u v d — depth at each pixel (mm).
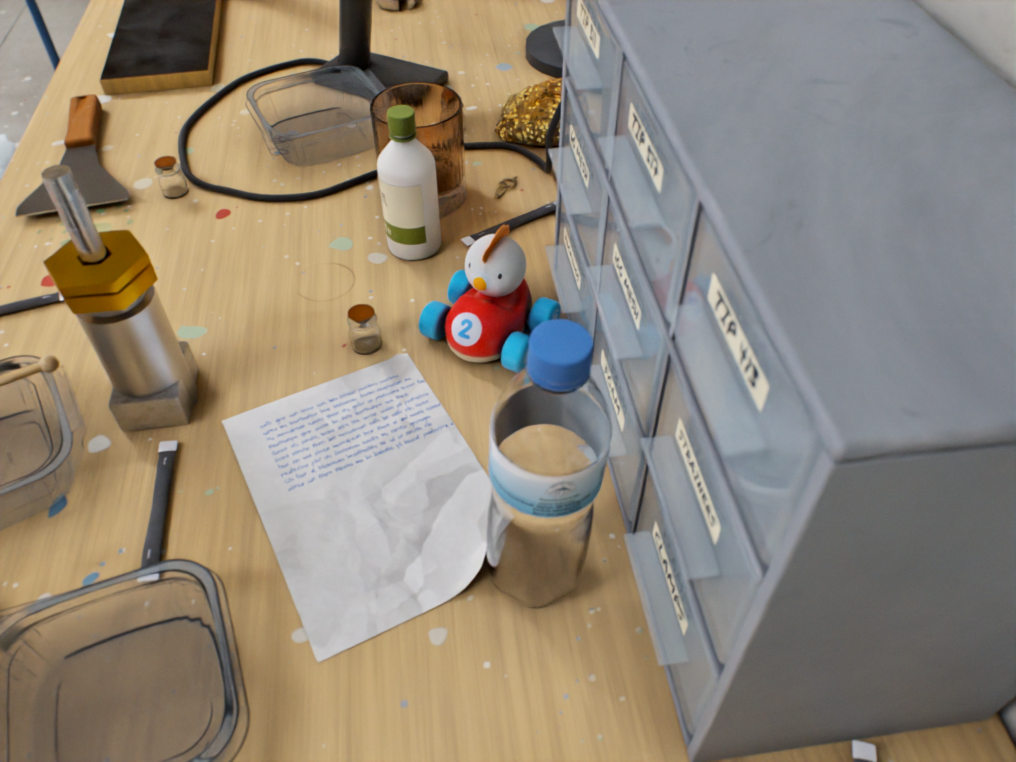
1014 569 312
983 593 325
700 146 348
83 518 542
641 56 405
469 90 936
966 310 277
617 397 512
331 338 658
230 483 561
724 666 376
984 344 266
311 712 455
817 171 335
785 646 336
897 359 261
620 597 502
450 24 1054
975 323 273
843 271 291
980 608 335
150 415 583
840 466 243
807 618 319
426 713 454
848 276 289
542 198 790
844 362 260
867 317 275
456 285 662
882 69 395
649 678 467
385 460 573
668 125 362
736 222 311
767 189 326
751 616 322
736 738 413
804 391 256
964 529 283
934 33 421
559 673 469
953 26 439
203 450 581
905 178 331
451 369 634
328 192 790
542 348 356
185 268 719
